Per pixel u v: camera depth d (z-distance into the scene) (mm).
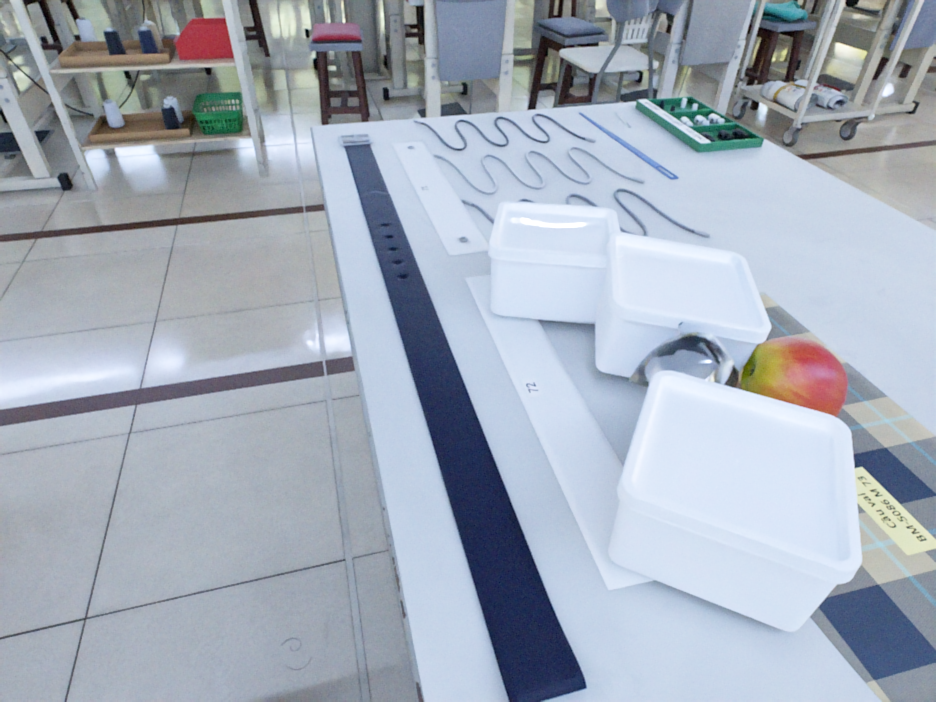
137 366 1750
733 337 442
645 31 2547
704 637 340
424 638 338
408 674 1091
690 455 354
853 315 586
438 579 366
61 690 1070
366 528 1329
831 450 361
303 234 2383
